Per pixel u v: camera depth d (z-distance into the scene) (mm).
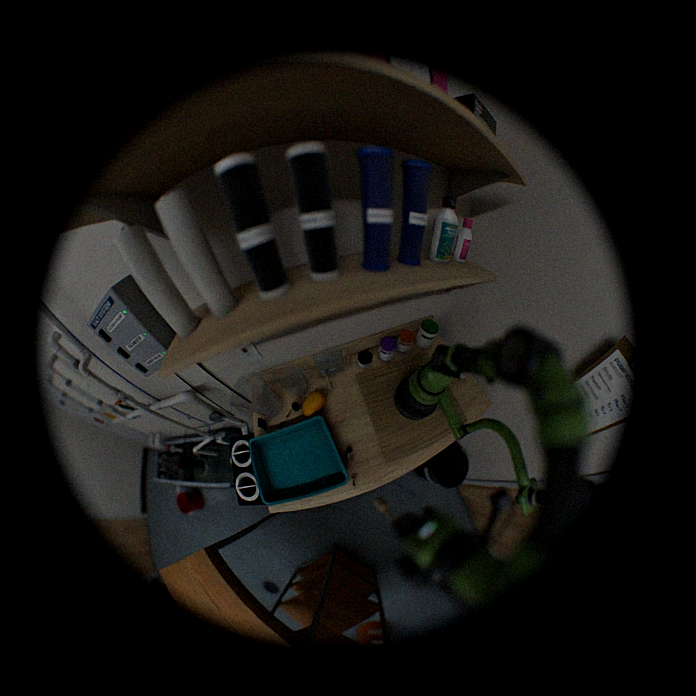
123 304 130
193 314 233
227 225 219
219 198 164
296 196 159
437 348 336
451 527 53
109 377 222
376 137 114
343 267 313
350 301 227
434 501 731
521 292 267
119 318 136
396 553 476
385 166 123
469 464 644
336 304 223
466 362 203
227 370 548
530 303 244
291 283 287
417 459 402
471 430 264
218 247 245
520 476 89
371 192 166
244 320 223
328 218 190
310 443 485
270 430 525
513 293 301
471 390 518
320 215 180
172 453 745
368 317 607
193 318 231
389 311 620
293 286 276
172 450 653
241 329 208
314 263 252
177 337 237
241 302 269
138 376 333
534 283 205
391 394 565
